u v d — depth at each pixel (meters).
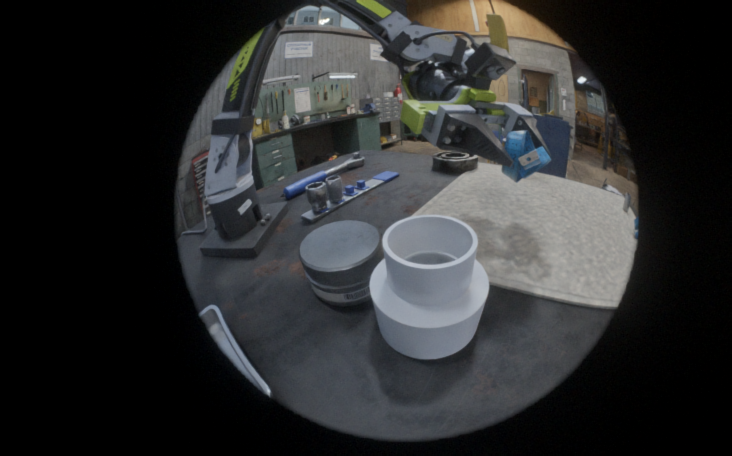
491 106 0.234
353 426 0.079
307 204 0.383
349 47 3.525
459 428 0.075
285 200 0.408
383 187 0.433
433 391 0.109
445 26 4.200
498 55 0.167
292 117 2.906
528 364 0.113
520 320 0.153
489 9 3.282
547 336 0.131
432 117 0.193
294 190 0.413
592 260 0.191
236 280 0.200
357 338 0.152
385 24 0.207
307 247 0.186
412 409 0.096
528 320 0.151
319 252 0.179
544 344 0.125
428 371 0.125
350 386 0.113
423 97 0.280
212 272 0.205
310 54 2.898
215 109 1.856
